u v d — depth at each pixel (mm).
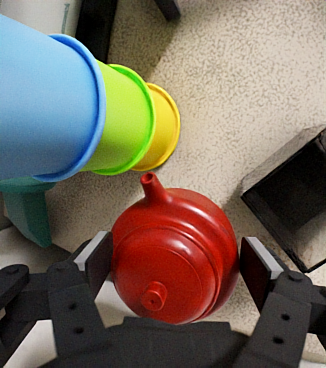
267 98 208
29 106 81
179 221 117
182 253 102
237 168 227
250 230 232
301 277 74
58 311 54
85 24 255
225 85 221
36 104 84
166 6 191
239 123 221
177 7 200
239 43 210
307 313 52
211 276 104
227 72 218
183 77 236
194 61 229
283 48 196
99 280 104
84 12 247
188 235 107
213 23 216
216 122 230
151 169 265
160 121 204
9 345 64
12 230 403
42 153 99
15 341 68
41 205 281
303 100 196
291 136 205
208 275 103
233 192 232
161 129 208
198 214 117
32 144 91
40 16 193
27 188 236
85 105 110
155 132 196
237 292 246
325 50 182
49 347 211
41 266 331
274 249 223
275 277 84
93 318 52
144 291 98
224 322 59
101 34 251
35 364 188
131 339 53
